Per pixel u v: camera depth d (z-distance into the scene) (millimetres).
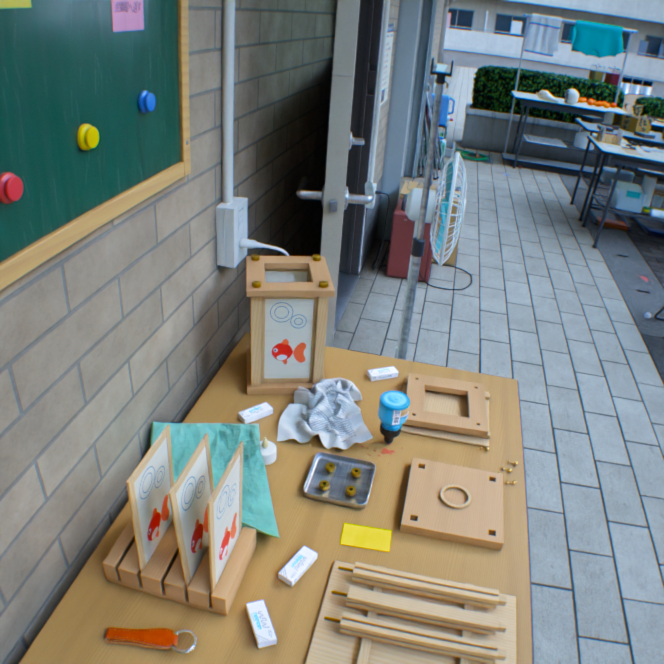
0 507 599
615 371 2573
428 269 3214
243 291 1329
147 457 660
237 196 1178
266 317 1037
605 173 4474
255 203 1299
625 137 4060
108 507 854
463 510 855
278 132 1365
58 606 685
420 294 3130
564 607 1498
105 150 676
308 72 1521
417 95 4869
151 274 874
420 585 719
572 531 1741
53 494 702
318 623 693
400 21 3119
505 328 2861
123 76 677
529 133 6333
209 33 896
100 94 639
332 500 871
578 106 5409
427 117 4996
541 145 6364
